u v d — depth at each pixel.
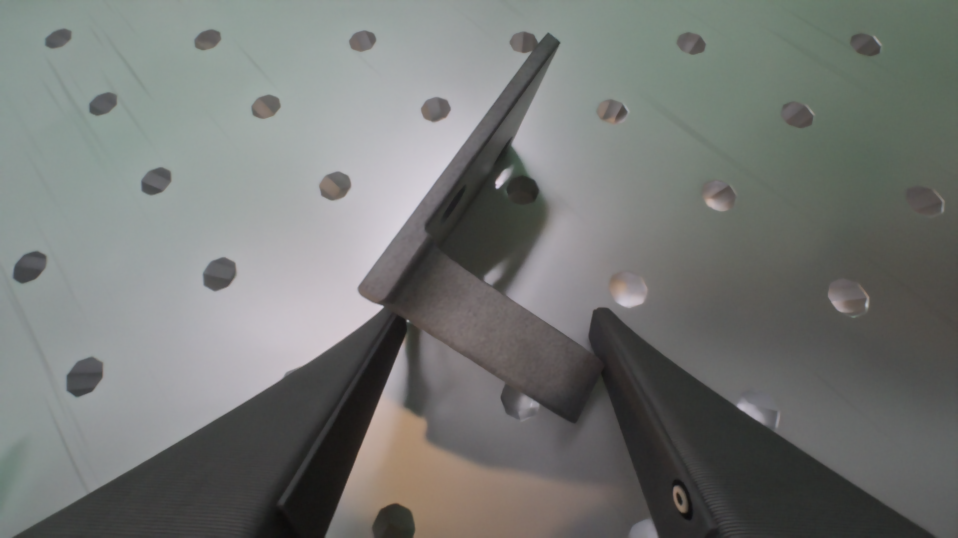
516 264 0.107
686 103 0.123
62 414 0.097
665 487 0.051
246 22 0.141
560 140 0.120
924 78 0.123
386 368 0.080
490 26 0.136
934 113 0.118
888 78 0.123
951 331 0.097
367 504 0.089
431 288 0.064
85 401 0.098
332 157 0.120
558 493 0.088
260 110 0.132
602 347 0.082
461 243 0.109
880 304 0.100
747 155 0.116
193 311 0.105
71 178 0.121
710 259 0.105
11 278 0.110
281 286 0.107
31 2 0.148
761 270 0.104
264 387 0.098
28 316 0.106
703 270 0.104
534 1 0.140
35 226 0.116
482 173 0.089
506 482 0.089
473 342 0.066
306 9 0.142
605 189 0.114
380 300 0.055
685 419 0.054
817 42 0.129
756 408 0.100
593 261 0.106
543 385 0.068
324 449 0.052
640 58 0.129
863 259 0.104
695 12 0.135
